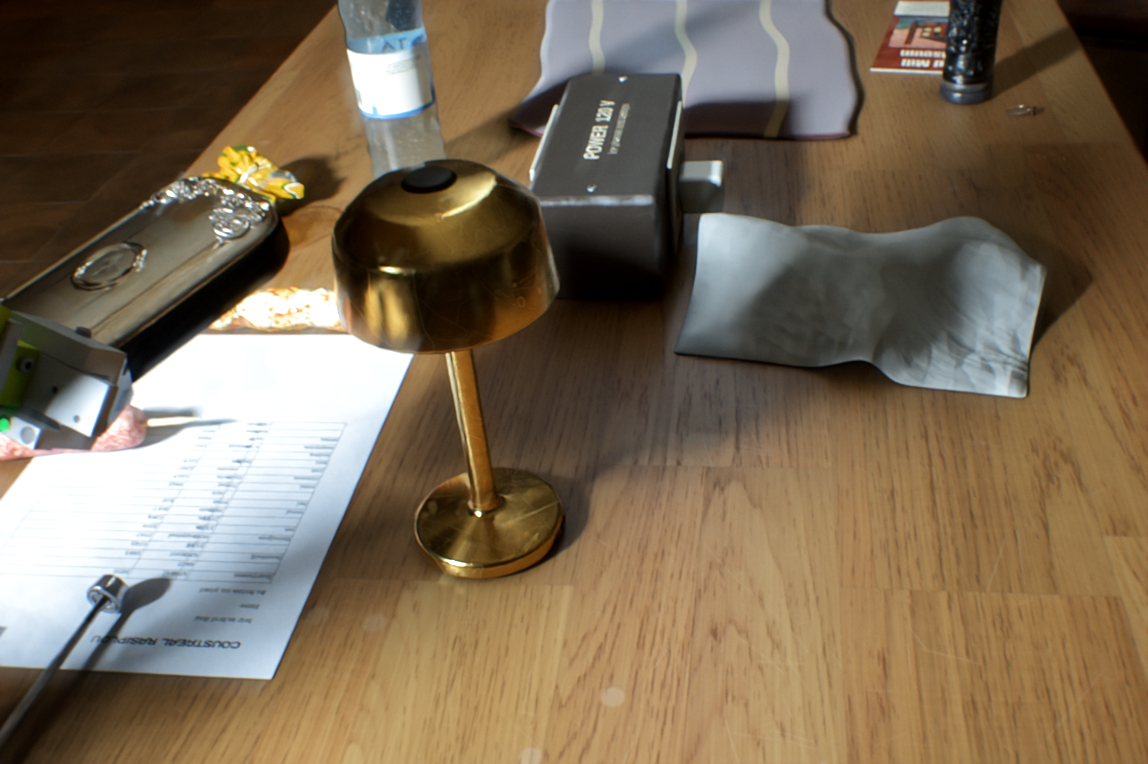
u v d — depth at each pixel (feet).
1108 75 10.920
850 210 2.933
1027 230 2.779
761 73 3.678
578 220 2.571
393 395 2.460
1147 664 1.742
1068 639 1.793
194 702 1.844
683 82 3.675
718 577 1.961
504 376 2.485
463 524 2.041
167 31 14.410
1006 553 1.948
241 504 2.218
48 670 1.868
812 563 1.968
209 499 2.239
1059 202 2.873
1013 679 1.742
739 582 1.948
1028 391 2.289
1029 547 1.954
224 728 1.797
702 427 2.287
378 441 2.342
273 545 2.118
